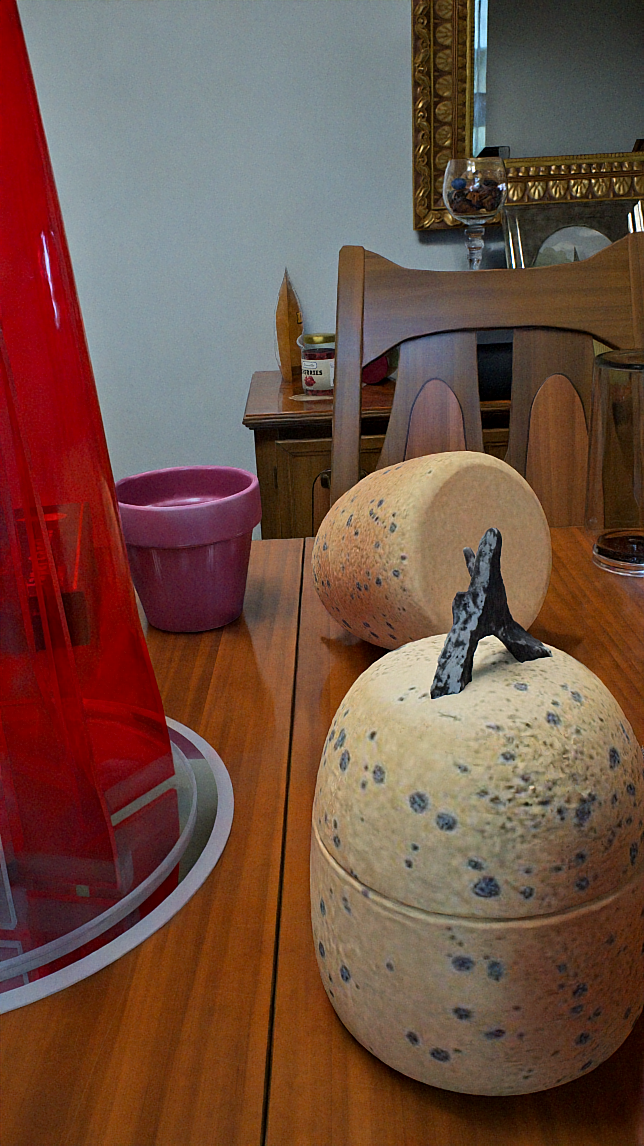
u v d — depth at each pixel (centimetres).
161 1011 45.7
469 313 111.7
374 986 39.6
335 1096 40.8
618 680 74.0
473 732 36.8
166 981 47.4
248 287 209.4
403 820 37.1
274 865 55.4
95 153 199.0
